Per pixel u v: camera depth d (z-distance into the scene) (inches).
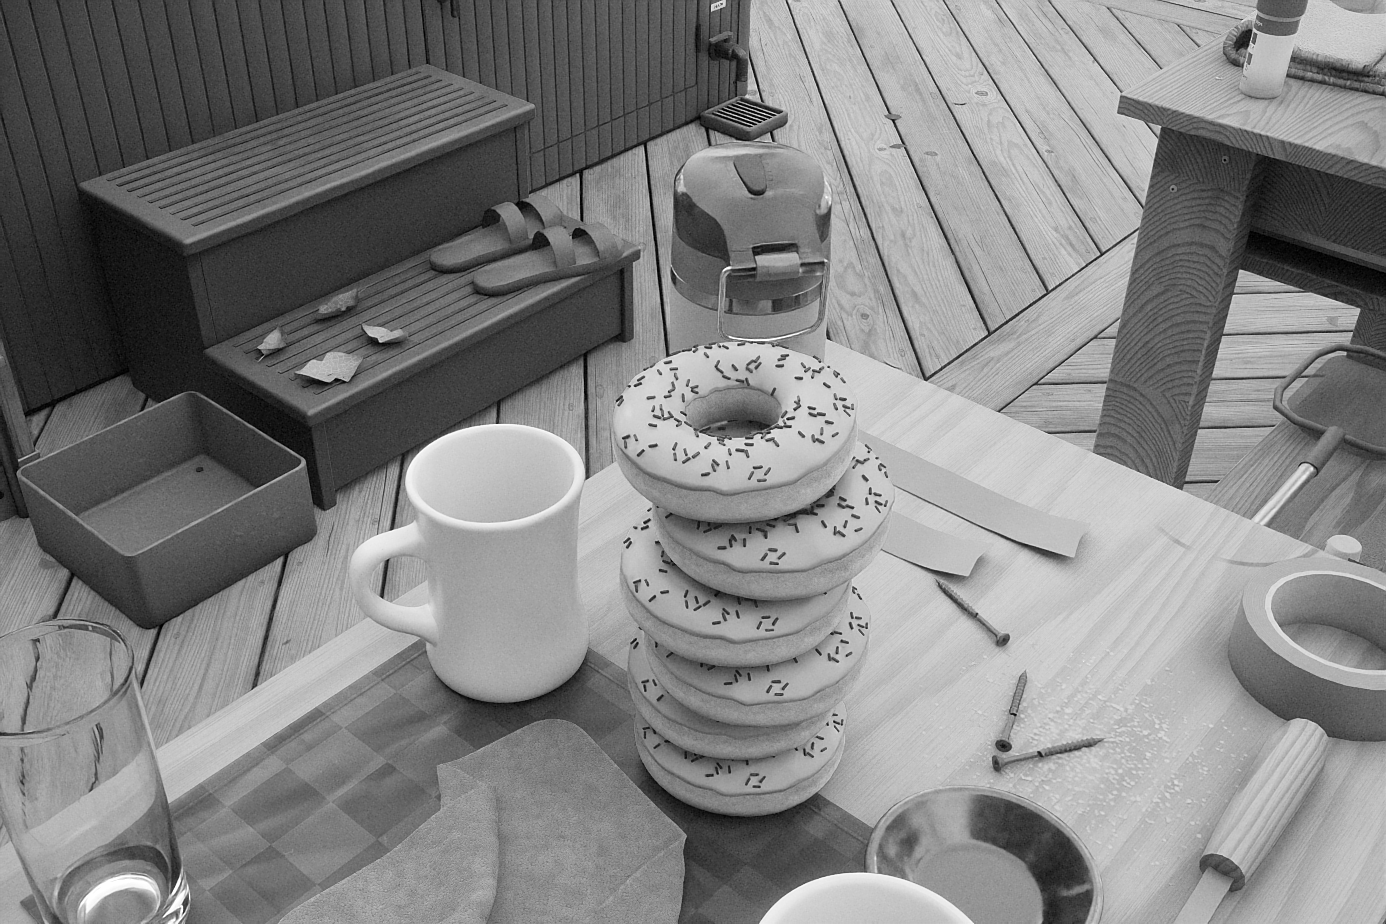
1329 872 27.46
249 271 89.13
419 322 91.18
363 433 87.87
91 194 88.89
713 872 27.21
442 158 97.31
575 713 30.45
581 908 26.45
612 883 26.89
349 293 92.92
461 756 29.47
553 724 30.09
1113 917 26.58
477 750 29.50
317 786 28.82
